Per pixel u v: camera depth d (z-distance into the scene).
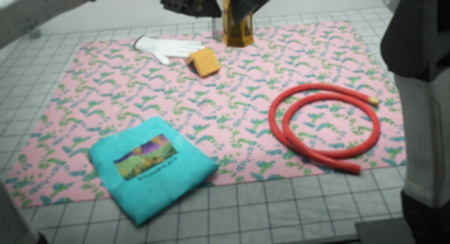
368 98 1.079
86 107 1.122
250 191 0.854
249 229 0.775
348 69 1.237
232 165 0.915
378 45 1.361
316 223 0.781
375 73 1.212
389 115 1.043
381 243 0.701
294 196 0.838
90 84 1.220
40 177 0.906
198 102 1.122
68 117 1.087
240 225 0.784
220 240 0.757
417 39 0.509
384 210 0.800
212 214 0.808
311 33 1.447
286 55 1.322
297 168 0.900
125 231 0.782
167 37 1.464
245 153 0.946
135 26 1.549
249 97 1.133
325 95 1.103
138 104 1.125
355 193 0.839
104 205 0.837
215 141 0.985
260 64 1.281
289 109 1.054
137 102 1.133
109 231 0.783
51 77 1.268
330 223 0.780
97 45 1.432
